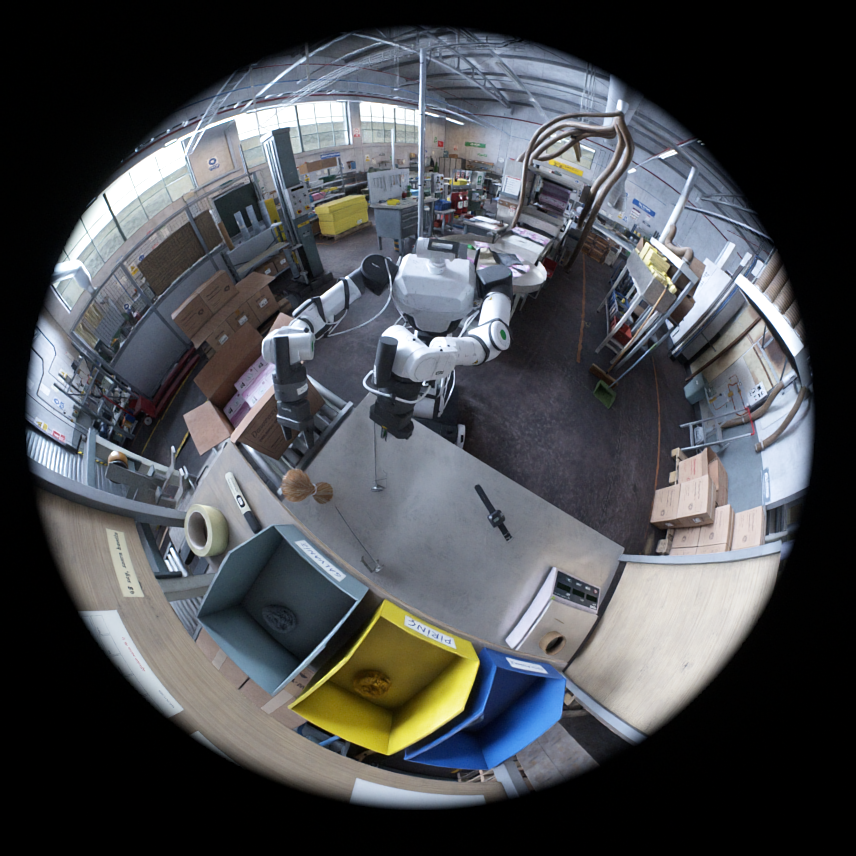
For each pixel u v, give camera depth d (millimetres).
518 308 2377
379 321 2204
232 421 760
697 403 1793
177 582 292
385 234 2704
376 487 693
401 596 572
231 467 350
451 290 608
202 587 382
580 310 2505
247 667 106
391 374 422
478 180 2893
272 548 277
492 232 1620
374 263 604
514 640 437
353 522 676
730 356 973
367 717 117
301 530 312
